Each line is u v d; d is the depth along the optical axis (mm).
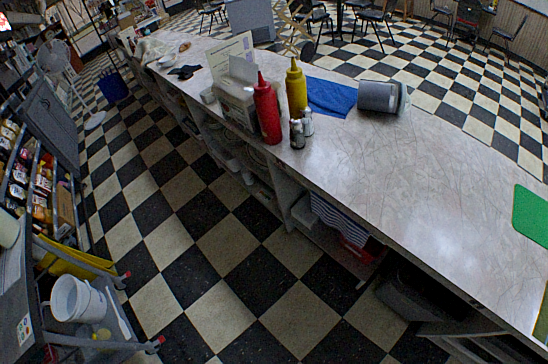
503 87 2056
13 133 885
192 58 1274
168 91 1592
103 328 731
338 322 963
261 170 1057
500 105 1837
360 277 903
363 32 3201
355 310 989
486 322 434
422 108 1879
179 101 1479
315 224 1090
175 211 1479
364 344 874
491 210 463
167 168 1750
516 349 340
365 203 537
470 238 433
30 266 443
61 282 736
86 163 1976
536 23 1928
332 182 586
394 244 477
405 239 465
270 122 622
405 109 683
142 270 1215
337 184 581
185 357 886
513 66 2443
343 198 553
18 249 450
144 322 1003
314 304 1037
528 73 2316
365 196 549
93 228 1440
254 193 1353
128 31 1527
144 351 892
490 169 540
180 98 1497
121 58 3526
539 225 396
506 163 543
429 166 579
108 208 1554
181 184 1626
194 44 1467
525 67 2447
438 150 610
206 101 872
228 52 686
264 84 553
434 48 2750
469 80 2161
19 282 376
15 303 329
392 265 1104
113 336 756
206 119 1359
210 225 1387
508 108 1798
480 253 405
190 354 898
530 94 1952
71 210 1264
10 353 220
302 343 917
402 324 900
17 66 1404
